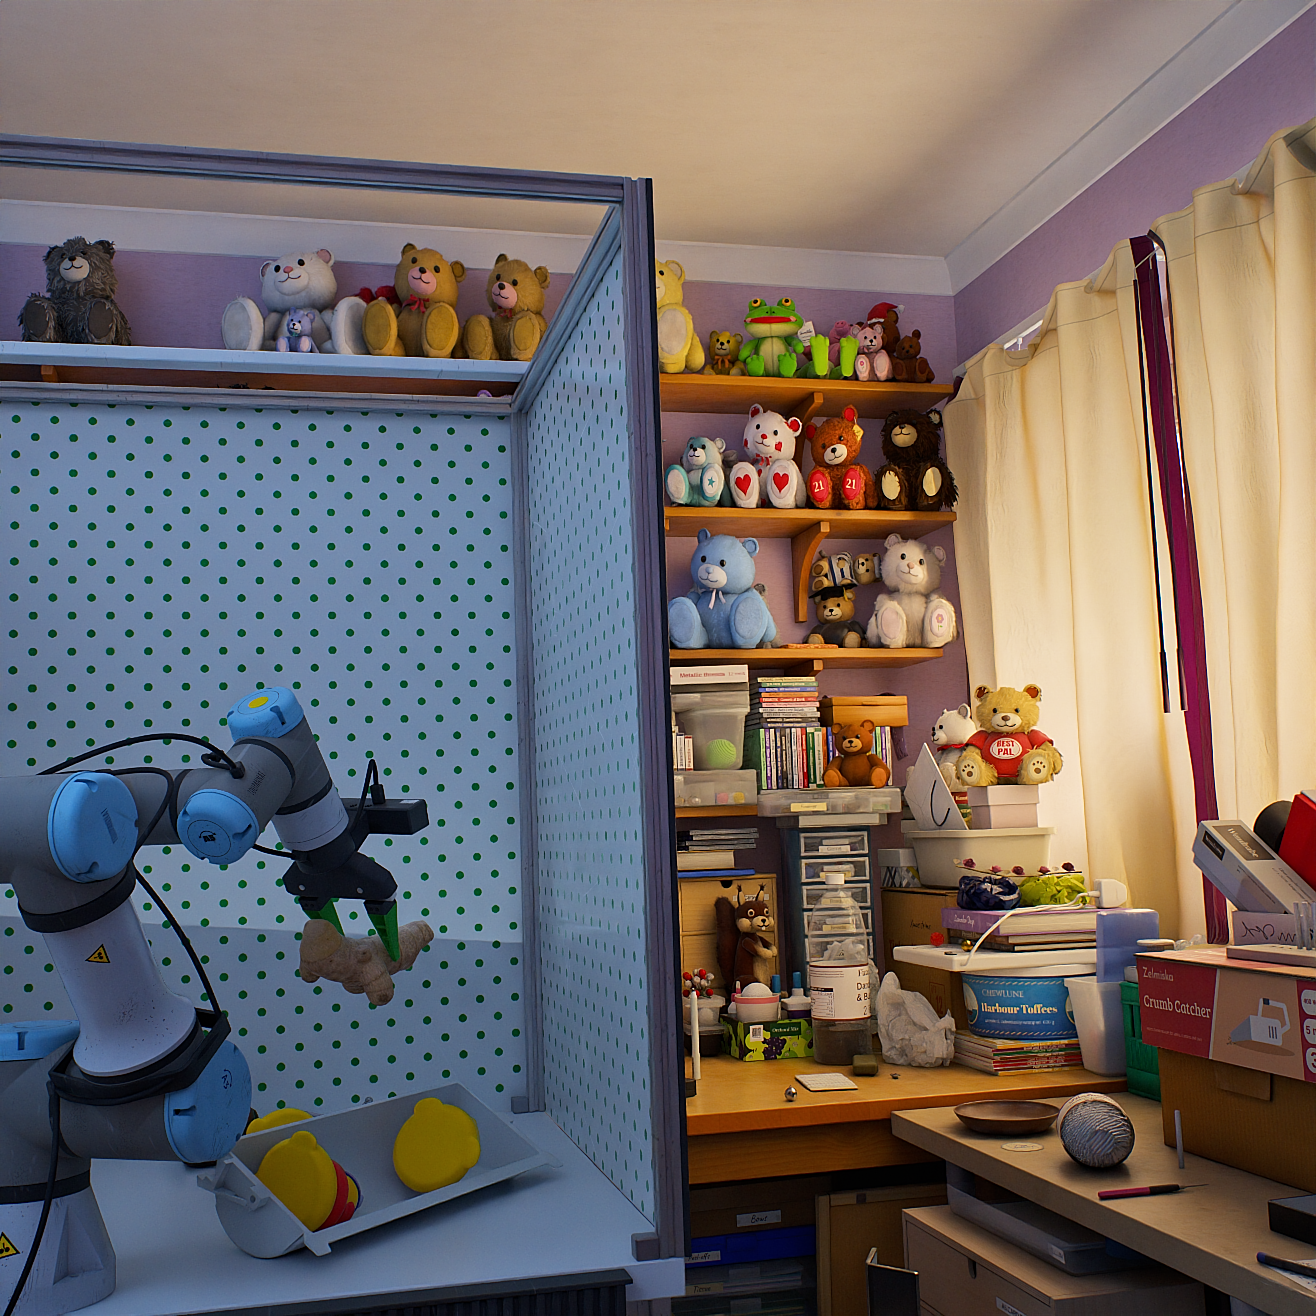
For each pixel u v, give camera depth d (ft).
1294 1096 5.682
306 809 4.339
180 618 6.107
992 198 10.422
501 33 8.054
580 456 5.309
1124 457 8.774
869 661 10.547
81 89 8.497
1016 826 9.028
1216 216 7.637
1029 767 8.886
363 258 10.502
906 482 10.491
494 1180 4.683
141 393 6.130
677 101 8.874
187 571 6.136
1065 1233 6.153
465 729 6.319
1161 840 8.499
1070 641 9.424
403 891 6.181
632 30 8.070
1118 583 8.766
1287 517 7.062
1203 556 7.887
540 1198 4.688
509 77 8.525
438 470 6.425
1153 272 8.329
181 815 3.978
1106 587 8.783
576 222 10.582
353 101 8.740
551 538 5.898
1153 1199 5.590
